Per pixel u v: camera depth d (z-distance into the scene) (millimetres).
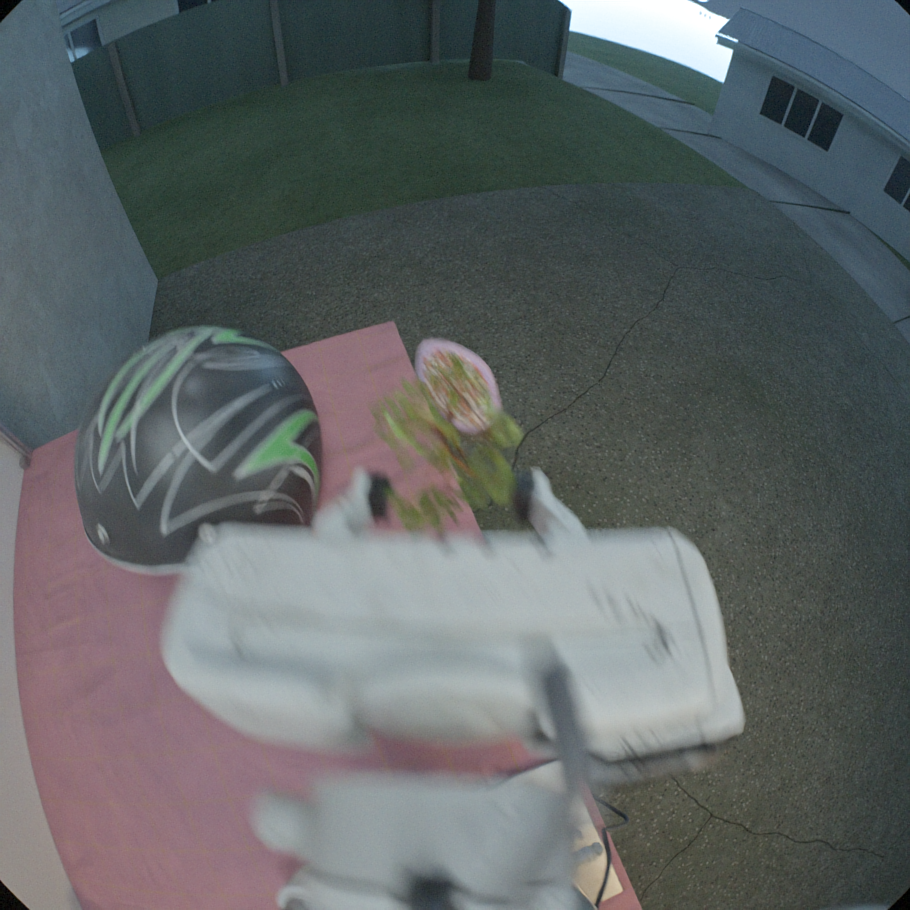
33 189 725
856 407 1607
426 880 59
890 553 1218
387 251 1949
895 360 1852
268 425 342
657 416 1507
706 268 2039
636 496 1344
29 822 218
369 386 620
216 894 265
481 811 75
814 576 1191
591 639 130
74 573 451
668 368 1631
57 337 907
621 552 154
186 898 252
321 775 367
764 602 1156
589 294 1833
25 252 727
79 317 1048
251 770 361
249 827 323
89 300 1125
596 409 1511
